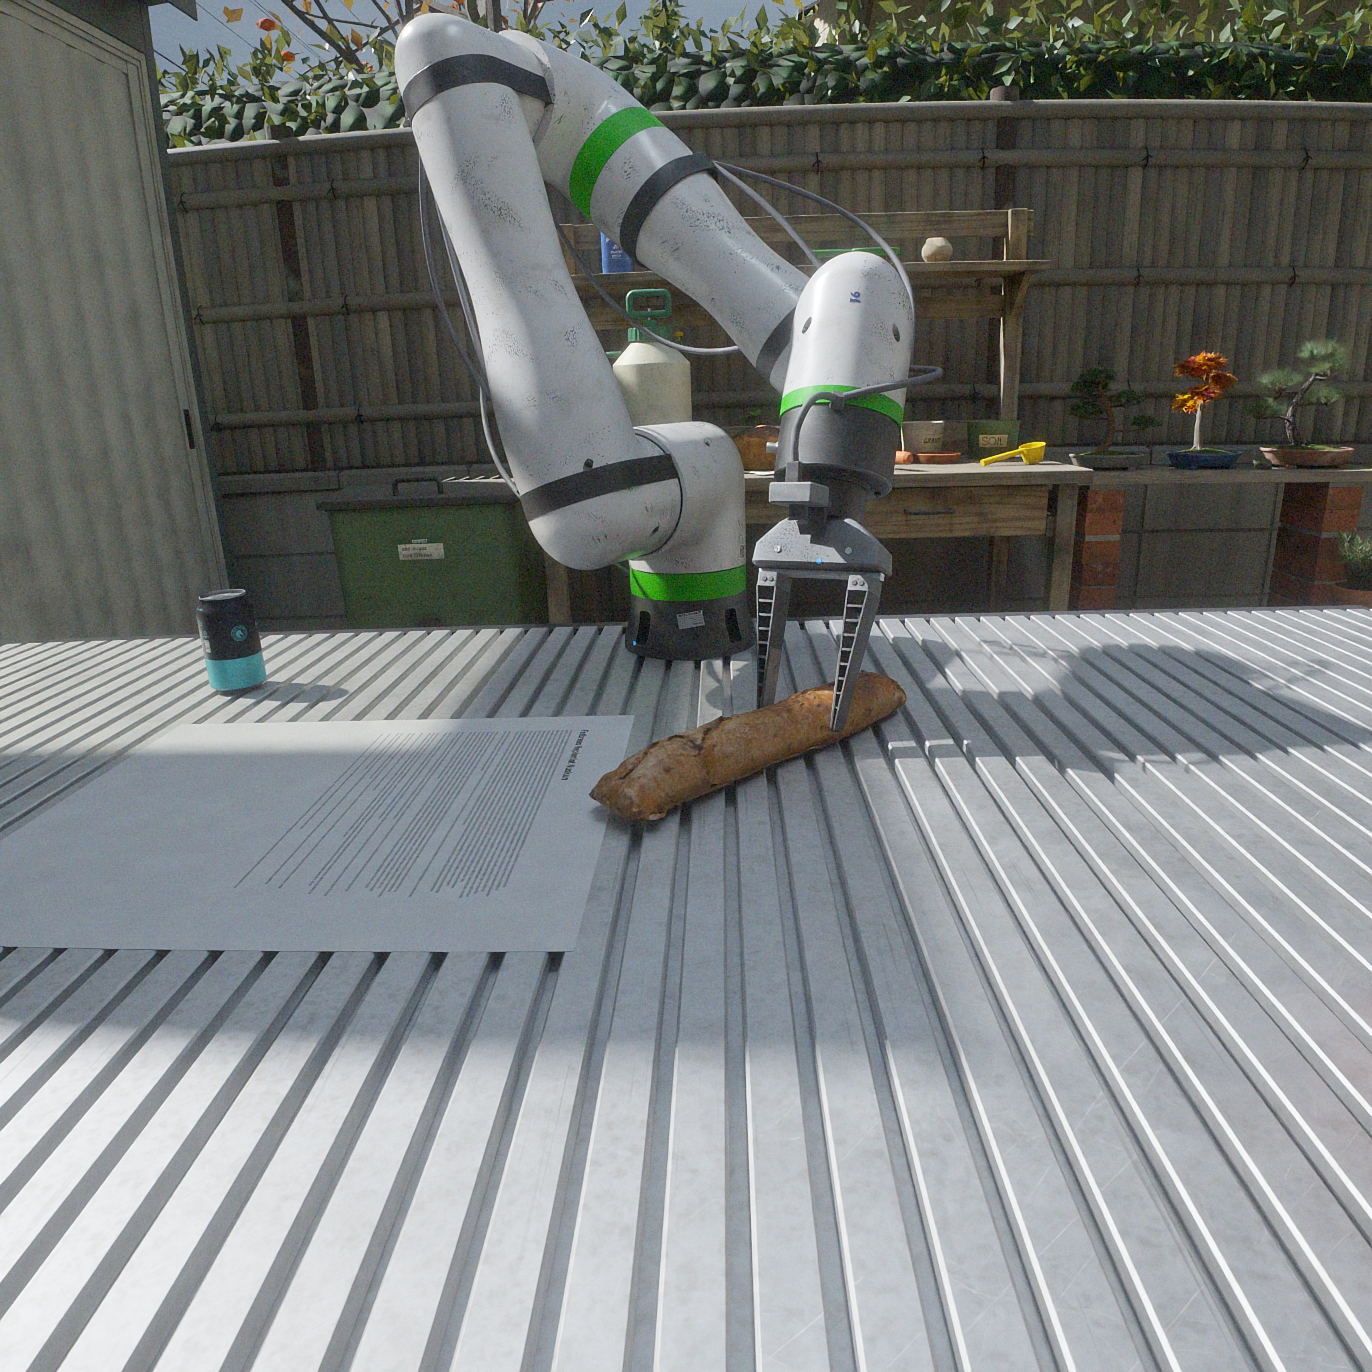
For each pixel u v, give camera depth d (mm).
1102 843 578
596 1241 315
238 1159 353
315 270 2535
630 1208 328
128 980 471
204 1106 381
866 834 603
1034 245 2451
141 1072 401
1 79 1690
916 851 578
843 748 779
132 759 775
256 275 2543
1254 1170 330
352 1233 319
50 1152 365
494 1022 432
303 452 2704
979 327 2528
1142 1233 307
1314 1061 389
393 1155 354
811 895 533
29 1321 283
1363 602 2155
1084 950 469
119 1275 314
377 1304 292
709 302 910
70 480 1924
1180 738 740
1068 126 2358
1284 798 626
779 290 866
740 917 516
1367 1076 370
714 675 951
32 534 1815
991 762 709
